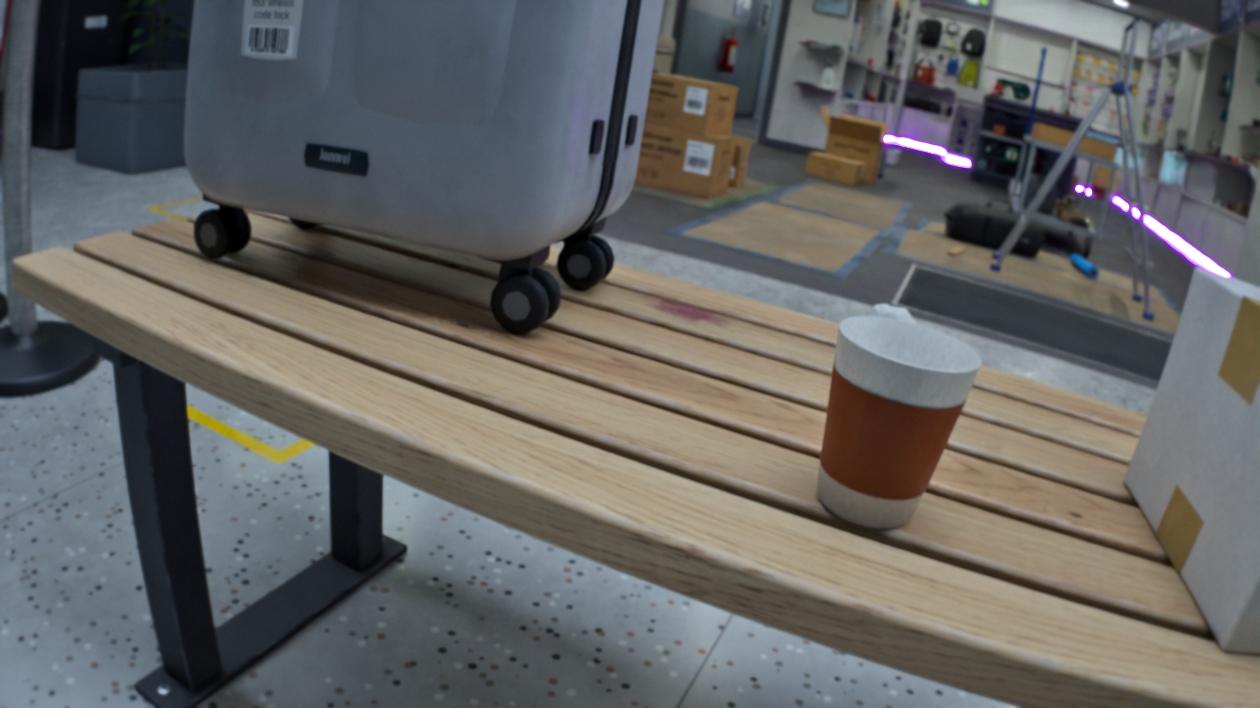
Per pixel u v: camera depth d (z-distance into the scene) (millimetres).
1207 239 5801
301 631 890
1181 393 458
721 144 3937
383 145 562
